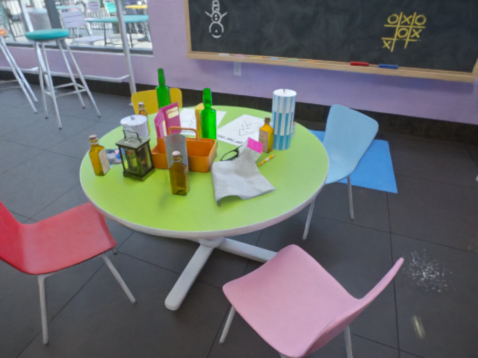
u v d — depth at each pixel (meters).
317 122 2.580
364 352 0.962
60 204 1.642
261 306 0.782
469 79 1.900
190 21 2.529
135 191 0.867
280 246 1.366
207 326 1.045
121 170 0.966
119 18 2.577
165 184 0.896
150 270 1.256
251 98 2.706
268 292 0.820
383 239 1.394
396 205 1.607
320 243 1.379
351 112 1.347
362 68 2.111
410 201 1.635
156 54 2.850
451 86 2.072
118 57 3.037
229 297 0.793
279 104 0.982
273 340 0.700
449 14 1.856
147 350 0.974
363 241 1.385
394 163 1.983
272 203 0.814
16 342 0.993
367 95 2.320
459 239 1.385
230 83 2.716
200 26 2.519
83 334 1.019
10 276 1.227
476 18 1.815
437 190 1.719
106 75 3.223
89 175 0.942
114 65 3.110
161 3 2.564
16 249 0.905
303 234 1.430
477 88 2.019
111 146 1.112
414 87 2.165
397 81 2.188
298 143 1.116
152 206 0.807
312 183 0.893
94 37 4.160
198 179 0.917
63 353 0.964
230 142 1.125
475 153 2.092
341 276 1.220
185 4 2.456
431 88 2.126
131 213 0.783
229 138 1.154
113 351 0.971
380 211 1.566
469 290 1.151
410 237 1.402
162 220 0.759
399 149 2.151
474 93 2.040
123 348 0.979
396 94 2.236
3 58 3.731
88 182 0.909
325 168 0.964
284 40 2.323
